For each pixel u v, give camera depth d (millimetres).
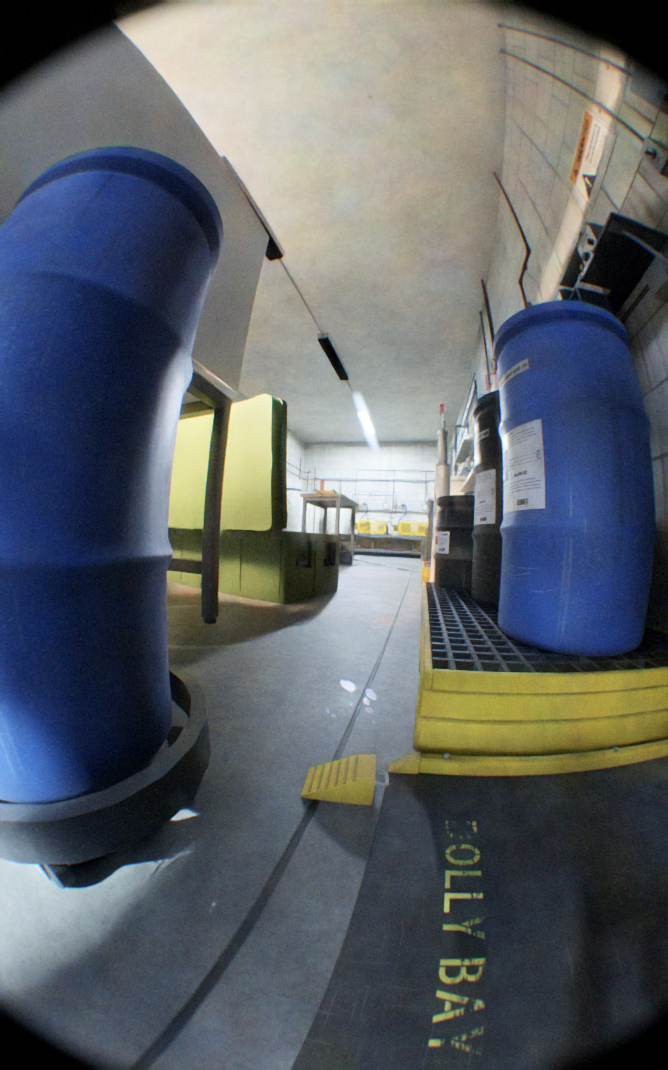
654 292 381
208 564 1103
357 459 8509
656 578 627
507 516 595
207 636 963
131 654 241
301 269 2471
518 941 104
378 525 7939
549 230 865
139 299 191
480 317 2849
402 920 155
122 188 131
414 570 4051
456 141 876
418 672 778
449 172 1176
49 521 167
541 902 138
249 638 990
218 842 239
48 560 163
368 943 132
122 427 216
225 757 397
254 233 981
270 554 1582
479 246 1894
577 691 368
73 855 116
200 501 1624
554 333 432
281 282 2663
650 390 585
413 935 136
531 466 507
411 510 8115
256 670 743
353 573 3315
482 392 3383
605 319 382
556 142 386
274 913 161
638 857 134
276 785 352
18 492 146
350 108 712
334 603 1669
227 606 1423
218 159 577
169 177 162
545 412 469
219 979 81
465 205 1470
